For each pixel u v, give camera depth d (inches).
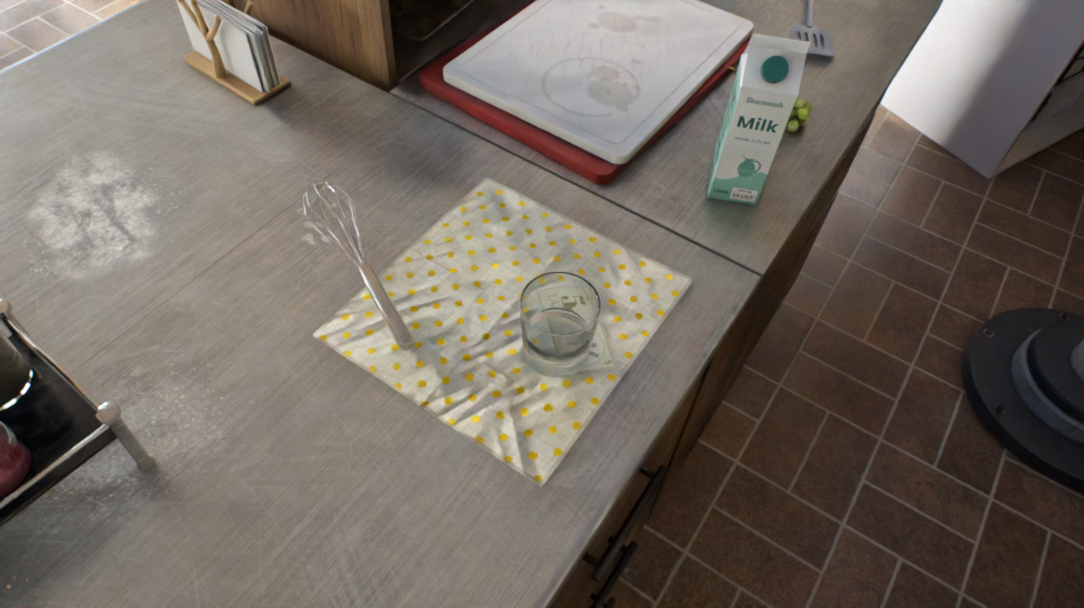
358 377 33.56
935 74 99.89
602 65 46.87
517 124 43.88
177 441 31.23
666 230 40.15
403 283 37.00
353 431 31.88
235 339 34.53
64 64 46.76
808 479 71.16
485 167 42.61
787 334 81.81
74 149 41.98
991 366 78.08
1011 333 80.94
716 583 64.66
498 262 38.14
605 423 32.68
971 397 77.12
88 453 27.93
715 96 47.76
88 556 28.15
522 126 43.79
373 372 33.71
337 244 37.05
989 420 74.94
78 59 47.14
